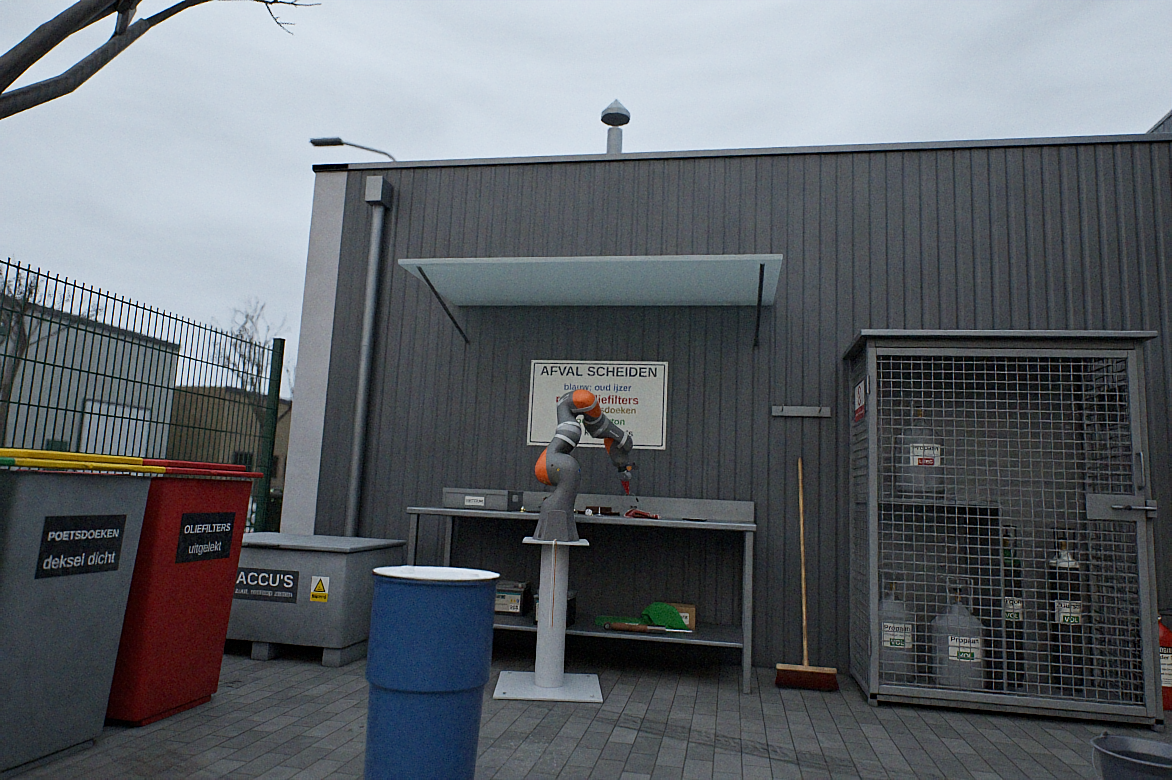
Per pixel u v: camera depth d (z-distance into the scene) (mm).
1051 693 3967
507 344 5140
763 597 4616
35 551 2463
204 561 3261
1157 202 4541
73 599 2615
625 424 4914
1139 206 4556
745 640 3965
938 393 4549
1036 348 3893
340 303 5406
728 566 4678
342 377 5321
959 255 4700
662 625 4164
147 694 2985
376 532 5113
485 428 5082
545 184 5259
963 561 4393
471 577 2356
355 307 5381
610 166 5193
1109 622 4269
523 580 4890
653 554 4769
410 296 5318
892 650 4107
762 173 4997
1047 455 4395
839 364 4734
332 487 5216
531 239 5218
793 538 4634
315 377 5358
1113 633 4258
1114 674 3975
